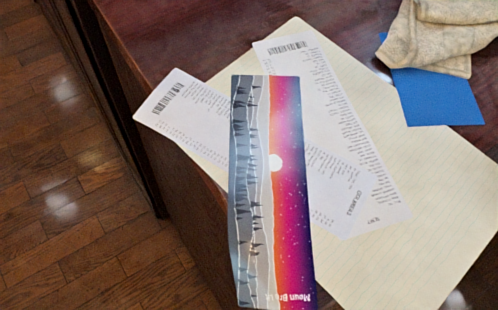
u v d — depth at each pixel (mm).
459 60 435
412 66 422
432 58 418
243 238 338
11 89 1429
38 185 1266
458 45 424
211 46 433
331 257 332
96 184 1277
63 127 1367
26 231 1196
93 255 1174
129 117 743
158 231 1216
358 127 392
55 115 1388
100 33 560
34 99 1414
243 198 352
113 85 654
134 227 1218
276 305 321
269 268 326
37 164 1299
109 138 1356
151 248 1191
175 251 1190
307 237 338
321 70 423
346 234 340
